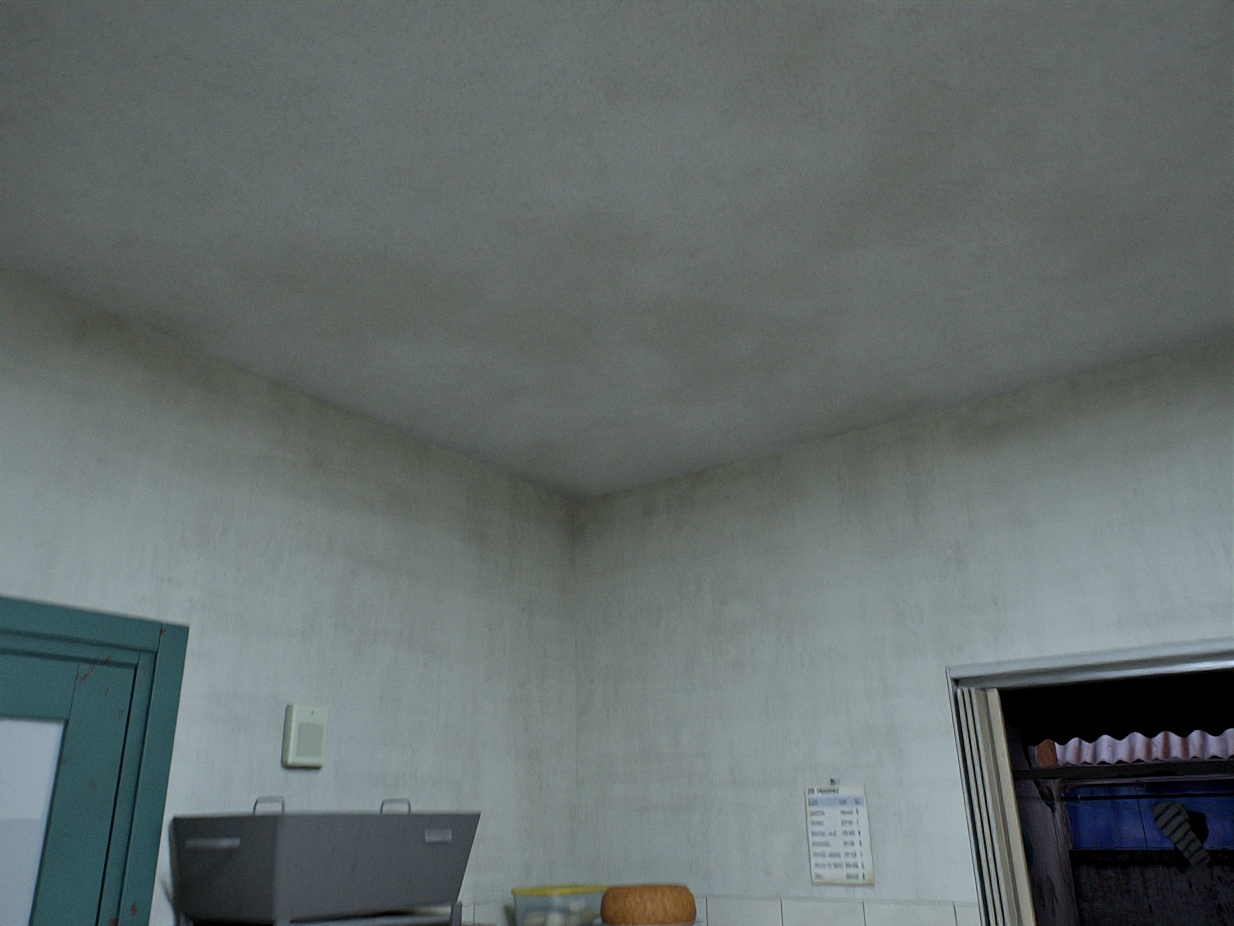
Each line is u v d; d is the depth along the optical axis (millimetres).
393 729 2162
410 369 2070
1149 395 2058
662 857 2429
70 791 1581
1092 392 2128
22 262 1657
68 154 1396
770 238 1629
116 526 1742
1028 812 6070
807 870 2205
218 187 1474
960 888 2007
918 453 2327
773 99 1316
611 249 1652
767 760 2336
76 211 1524
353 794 2035
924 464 2311
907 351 2032
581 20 1181
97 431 1752
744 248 1656
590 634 2758
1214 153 1441
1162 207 1566
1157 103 1337
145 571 1768
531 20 1179
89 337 1780
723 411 2311
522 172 1453
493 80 1273
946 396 2252
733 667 2460
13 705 1539
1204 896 6205
